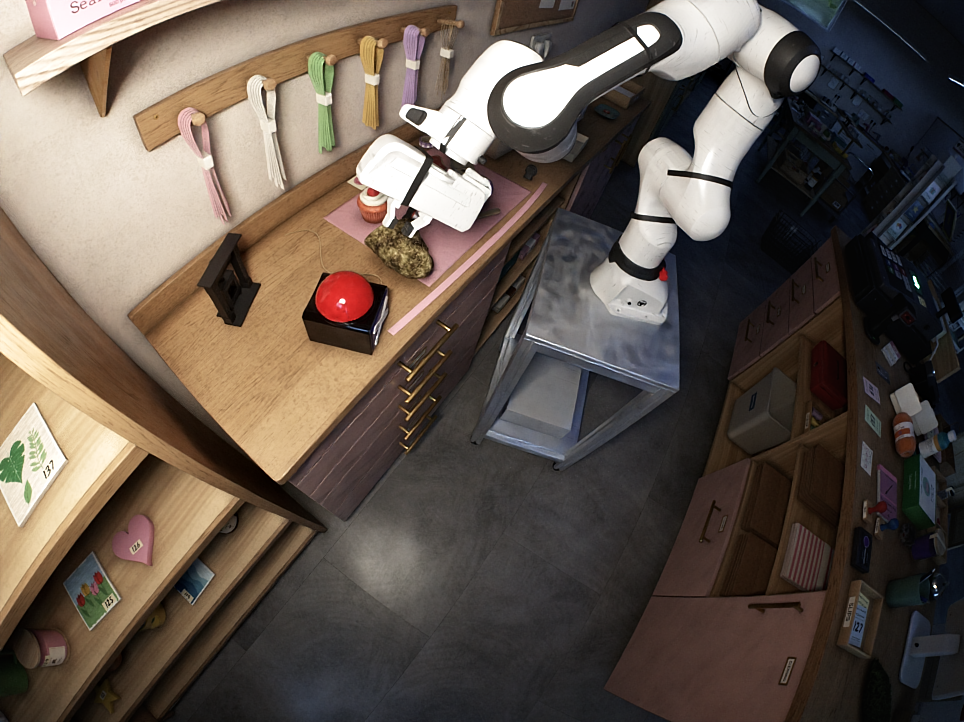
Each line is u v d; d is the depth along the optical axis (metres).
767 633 0.653
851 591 0.524
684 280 2.258
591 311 0.922
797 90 0.384
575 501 1.486
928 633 0.454
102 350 0.395
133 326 0.578
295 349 0.645
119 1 0.179
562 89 0.362
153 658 0.614
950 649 0.328
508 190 0.950
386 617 1.167
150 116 0.390
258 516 0.870
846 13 3.286
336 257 0.757
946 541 0.579
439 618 1.195
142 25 0.197
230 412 0.569
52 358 0.197
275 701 0.933
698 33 0.345
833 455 0.968
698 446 1.695
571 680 1.127
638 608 1.292
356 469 0.974
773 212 3.091
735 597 0.848
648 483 1.568
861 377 0.855
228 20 0.402
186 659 0.851
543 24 1.113
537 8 1.024
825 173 3.289
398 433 1.160
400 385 0.878
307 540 1.151
